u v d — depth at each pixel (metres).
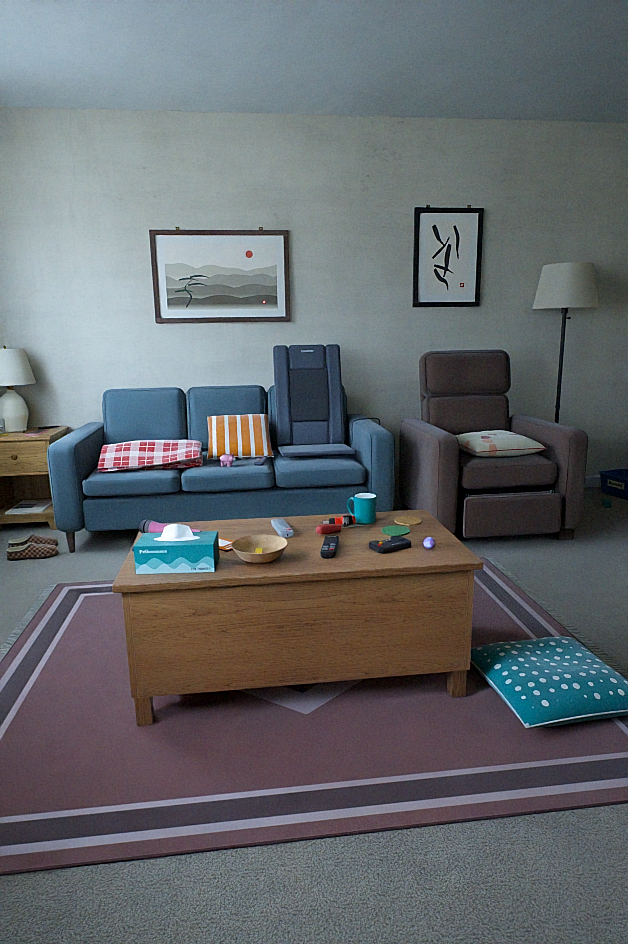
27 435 3.522
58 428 3.783
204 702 1.873
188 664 1.728
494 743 1.663
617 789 1.488
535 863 1.292
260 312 3.866
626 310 4.176
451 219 3.887
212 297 3.810
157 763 1.607
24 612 2.531
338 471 3.244
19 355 3.562
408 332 4.023
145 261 3.728
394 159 3.778
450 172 3.836
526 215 3.952
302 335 3.942
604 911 1.182
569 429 3.163
